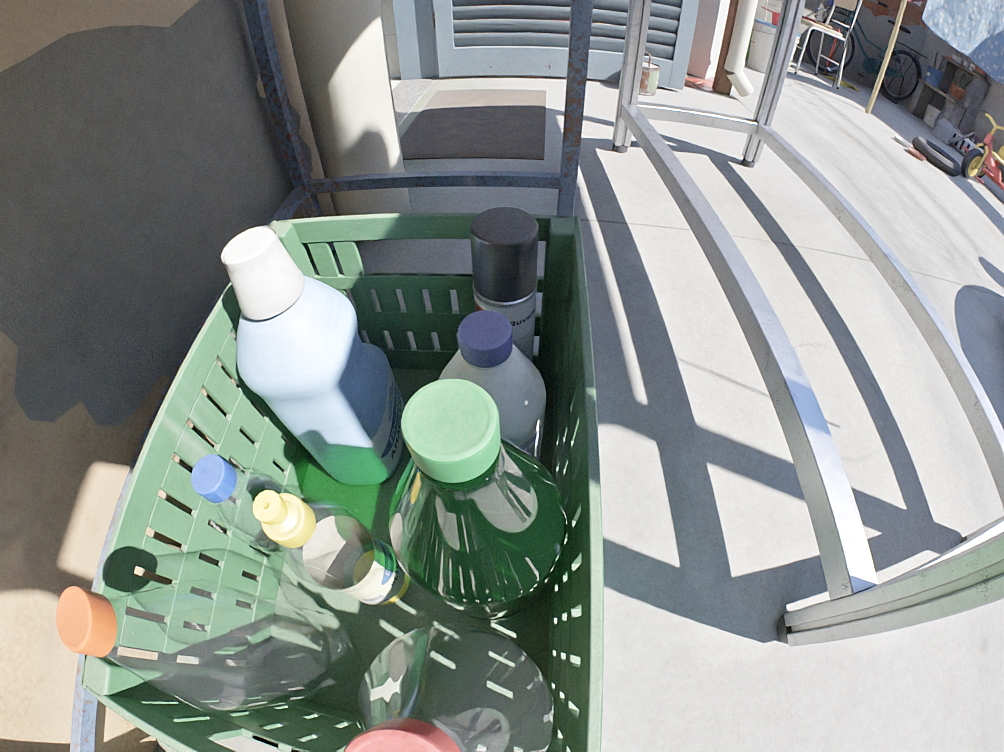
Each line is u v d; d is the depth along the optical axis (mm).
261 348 270
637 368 575
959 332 641
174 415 248
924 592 180
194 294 421
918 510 416
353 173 631
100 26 179
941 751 188
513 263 316
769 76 796
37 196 179
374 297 658
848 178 1067
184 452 259
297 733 200
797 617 321
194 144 371
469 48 1331
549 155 970
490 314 273
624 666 347
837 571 280
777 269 724
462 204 824
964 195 1271
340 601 376
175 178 354
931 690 253
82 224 238
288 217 564
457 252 727
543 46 1340
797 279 709
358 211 692
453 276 426
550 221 362
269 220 535
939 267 797
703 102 1371
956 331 642
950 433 487
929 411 517
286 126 507
